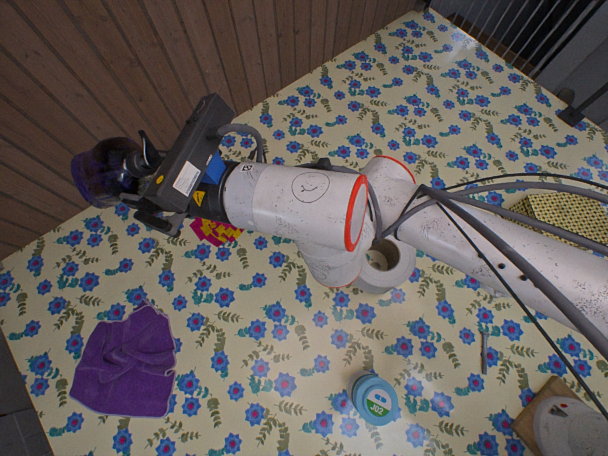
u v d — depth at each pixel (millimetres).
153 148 351
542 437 618
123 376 685
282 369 701
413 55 1055
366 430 658
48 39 516
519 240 305
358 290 765
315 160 903
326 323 737
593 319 269
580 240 266
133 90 679
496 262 310
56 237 819
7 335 729
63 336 728
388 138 931
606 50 1395
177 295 762
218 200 321
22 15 474
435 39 1083
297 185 288
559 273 281
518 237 307
